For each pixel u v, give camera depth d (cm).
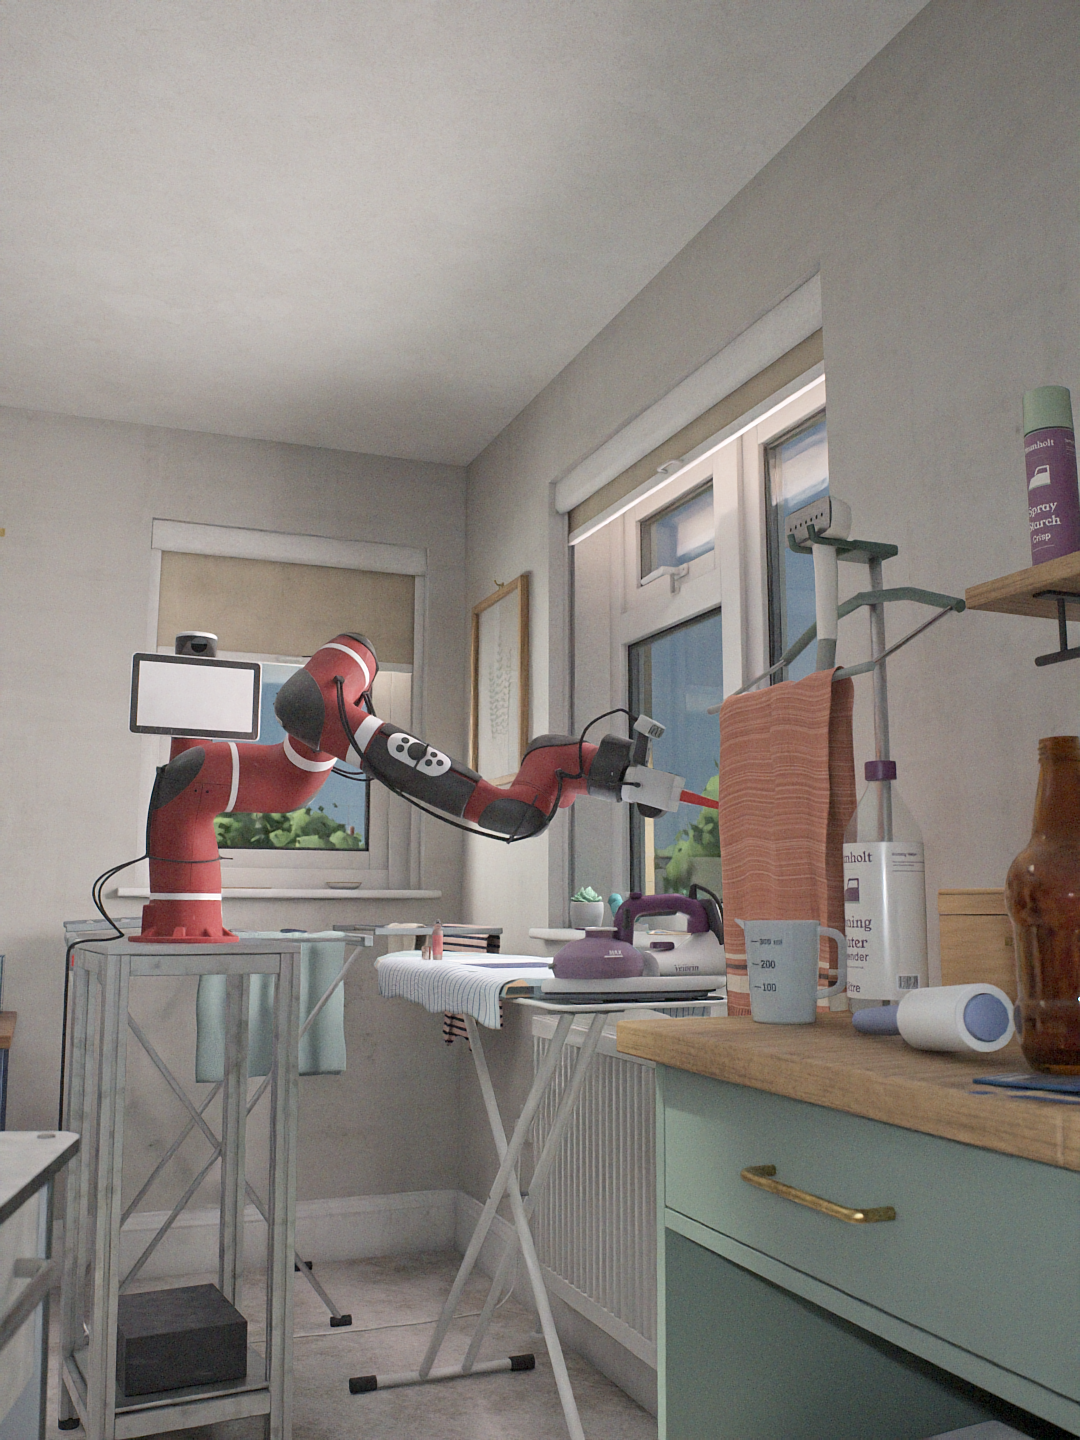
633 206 245.3
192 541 361.5
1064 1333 73.1
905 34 191.9
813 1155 98.5
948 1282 82.9
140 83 206.5
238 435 368.3
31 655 338.8
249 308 288.3
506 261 267.1
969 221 176.0
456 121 217.9
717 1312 121.7
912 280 187.8
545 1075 206.6
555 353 312.8
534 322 295.8
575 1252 260.9
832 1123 96.4
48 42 195.7
